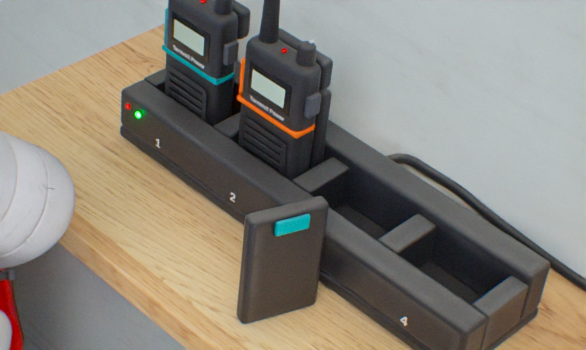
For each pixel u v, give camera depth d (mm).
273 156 926
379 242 877
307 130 907
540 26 872
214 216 955
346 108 1043
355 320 885
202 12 924
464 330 820
